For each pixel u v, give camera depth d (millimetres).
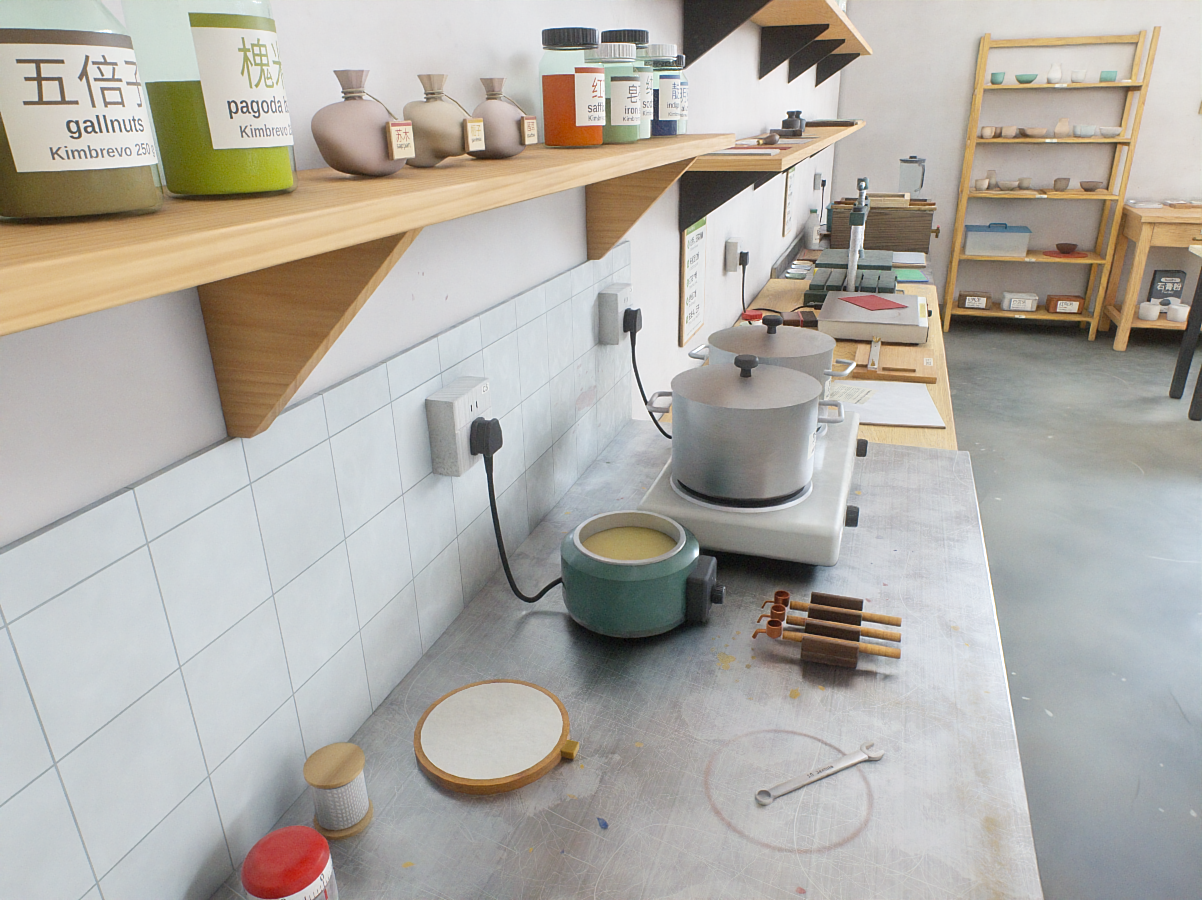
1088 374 4670
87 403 513
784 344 1283
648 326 1710
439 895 651
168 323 564
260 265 361
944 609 1004
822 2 1958
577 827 710
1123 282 5456
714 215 2209
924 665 905
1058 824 1780
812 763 774
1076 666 2274
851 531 1191
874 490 1315
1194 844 1726
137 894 582
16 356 467
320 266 545
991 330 5595
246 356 592
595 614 944
